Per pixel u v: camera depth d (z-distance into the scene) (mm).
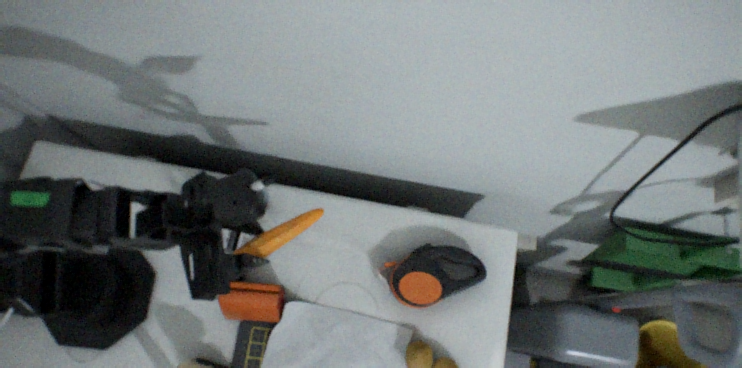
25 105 968
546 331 1090
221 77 708
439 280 824
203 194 583
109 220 434
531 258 1523
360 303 858
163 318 849
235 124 883
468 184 955
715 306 1274
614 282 1339
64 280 740
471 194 1013
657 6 412
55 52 731
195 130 958
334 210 905
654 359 1611
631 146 669
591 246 1237
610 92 553
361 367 827
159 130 1000
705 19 416
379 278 870
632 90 540
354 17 510
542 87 570
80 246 449
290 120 814
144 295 849
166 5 555
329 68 622
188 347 836
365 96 677
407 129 757
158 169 925
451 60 552
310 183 1171
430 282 823
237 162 1117
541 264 1584
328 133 837
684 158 672
